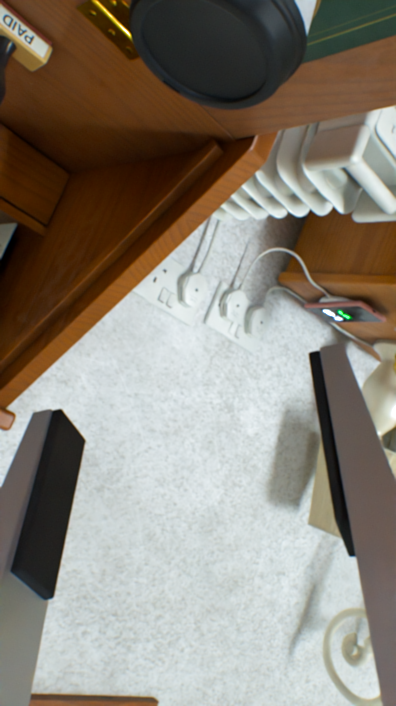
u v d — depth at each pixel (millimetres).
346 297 1104
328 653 1338
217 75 228
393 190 786
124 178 577
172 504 1094
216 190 476
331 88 375
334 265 1088
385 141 720
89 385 947
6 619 89
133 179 564
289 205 872
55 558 101
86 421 952
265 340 1202
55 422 112
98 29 407
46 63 472
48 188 644
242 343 1146
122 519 1024
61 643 976
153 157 551
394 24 312
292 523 1333
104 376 963
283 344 1239
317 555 1410
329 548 1438
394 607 68
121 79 453
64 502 108
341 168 807
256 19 195
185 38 216
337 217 1130
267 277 1182
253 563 1263
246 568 1250
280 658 1364
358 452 84
